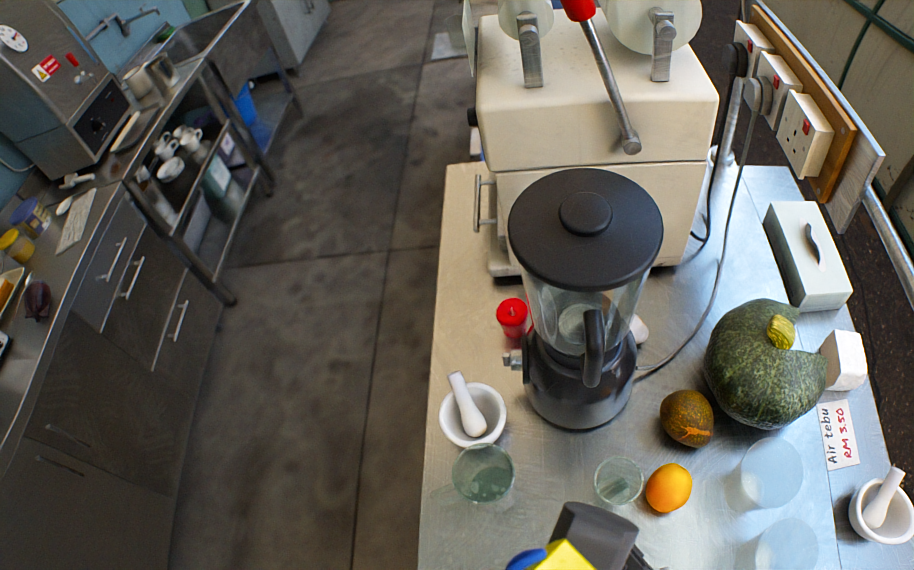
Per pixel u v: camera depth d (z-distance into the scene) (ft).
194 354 5.791
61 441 3.481
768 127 7.113
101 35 5.729
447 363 2.671
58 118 4.123
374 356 6.105
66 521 3.362
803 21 6.675
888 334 4.874
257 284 7.050
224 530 5.113
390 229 7.144
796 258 2.525
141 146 4.770
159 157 6.380
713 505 2.027
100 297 4.219
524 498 2.224
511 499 2.232
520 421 2.431
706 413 2.059
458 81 8.951
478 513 2.221
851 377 2.094
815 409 2.138
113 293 4.421
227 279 7.229
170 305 5.386
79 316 3.929
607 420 2.300
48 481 3.260
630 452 2.248
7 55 3.566
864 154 1.365
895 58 4.814
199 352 5.898
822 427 2.170
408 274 6.646
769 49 1.844
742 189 2.967
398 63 9.738
